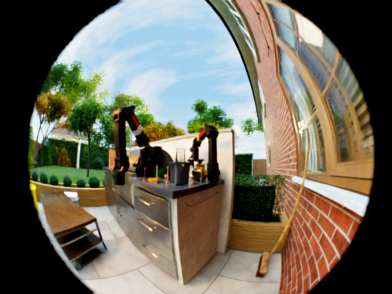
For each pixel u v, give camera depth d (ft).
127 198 2.609
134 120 1.701
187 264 1.634
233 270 1.909
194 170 2.878
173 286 1.239
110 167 5.114
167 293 0.924
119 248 2.163
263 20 0.876
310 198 1.456
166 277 1.555
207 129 2.607
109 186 4.138
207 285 1.370
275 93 4.435
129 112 1.482
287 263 1.175
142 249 2.166
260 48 3.360
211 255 2.688
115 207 3.501
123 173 1.432
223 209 3.192
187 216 1.825
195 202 2.068
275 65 2.605
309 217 1.254
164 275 1.623
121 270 1.188
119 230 3.305
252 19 1.403
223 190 3.281
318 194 1.134
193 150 3.312
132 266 1.579
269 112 8.980
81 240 1.037
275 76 3.279
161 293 0.873
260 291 0.732
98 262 0.916
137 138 1.963
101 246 1.731
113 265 1.211
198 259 2.021
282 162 5.190
